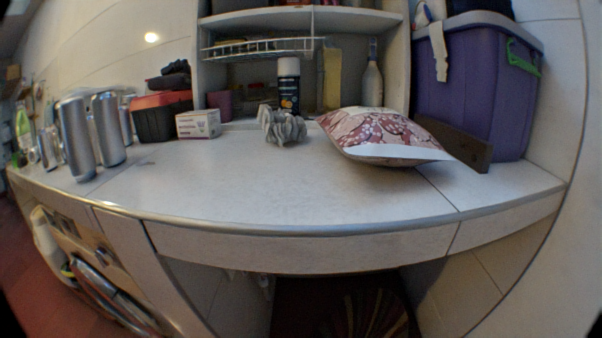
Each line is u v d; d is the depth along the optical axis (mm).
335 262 188
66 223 241
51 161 251
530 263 238
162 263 204
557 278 134
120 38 628
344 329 680
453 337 425
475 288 424
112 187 224
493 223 180
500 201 182
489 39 219
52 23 483
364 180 264
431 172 279
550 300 125
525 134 270
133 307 319
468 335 357
